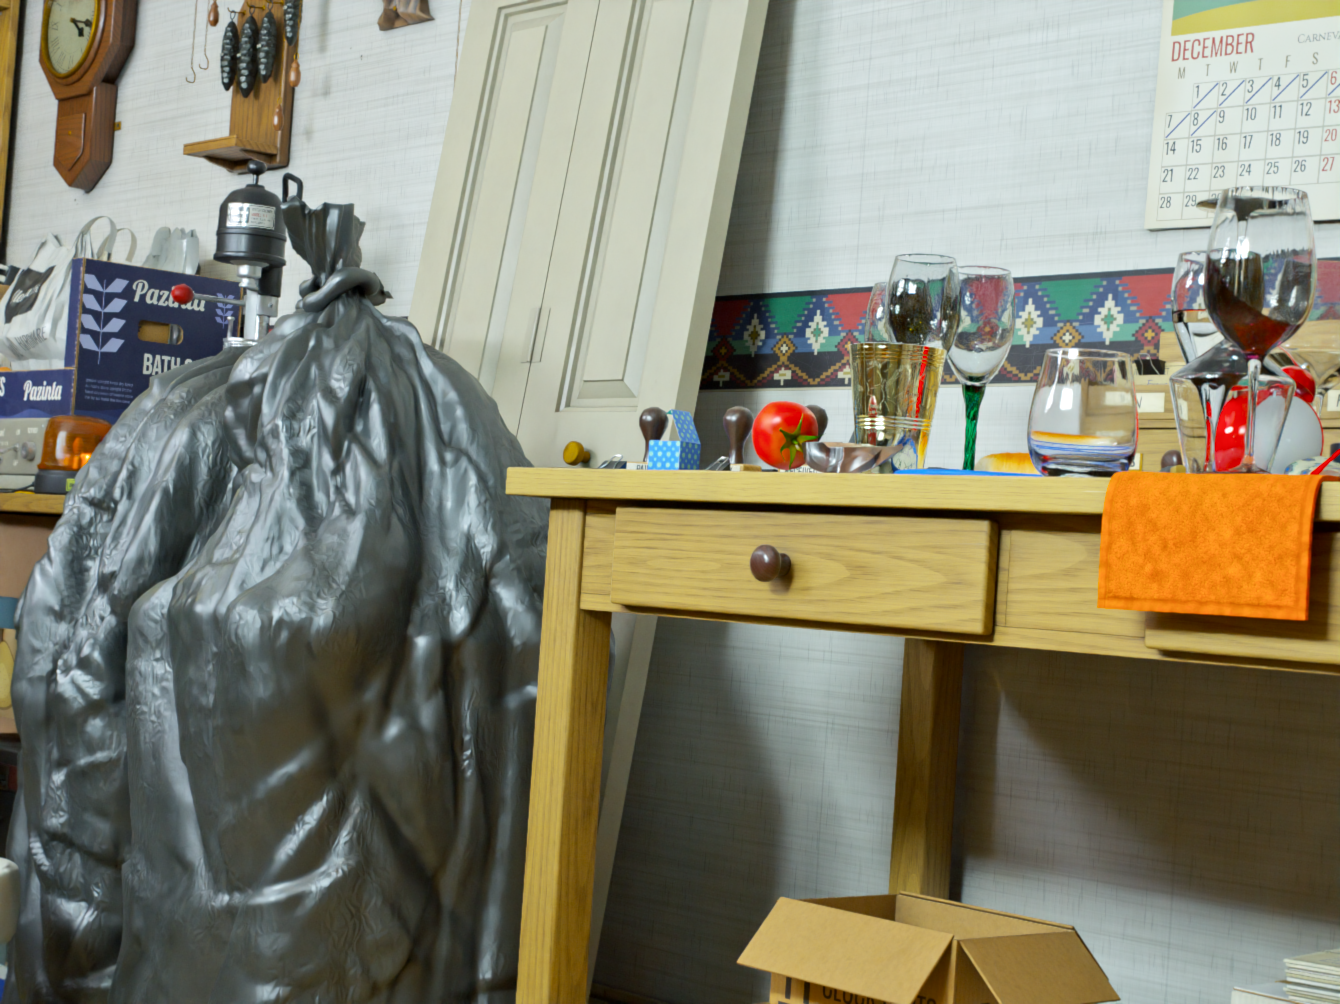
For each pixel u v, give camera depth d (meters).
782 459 2.087
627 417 2.932
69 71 4.360
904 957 2.100
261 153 3.895
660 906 3.091
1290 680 2.403
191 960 2.447
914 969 2.081
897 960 2.102
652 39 3.071
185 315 3.851
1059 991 2.101
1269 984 2.139
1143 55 2.603
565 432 3.017
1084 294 2.640
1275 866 2.400
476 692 2.446
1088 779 2.586
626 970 3.132
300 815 2.353
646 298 2.972
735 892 2.988
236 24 4.073
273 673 2.325
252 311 3.570
